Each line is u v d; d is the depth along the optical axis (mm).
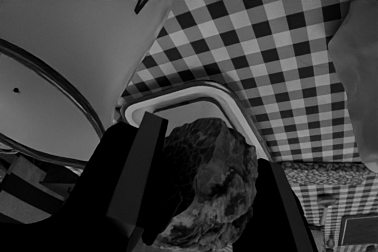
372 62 111
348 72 133
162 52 207
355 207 407
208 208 50
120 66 107
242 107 222
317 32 167
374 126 103
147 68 225
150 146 55
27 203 2111
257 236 60
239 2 161
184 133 70
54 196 2370
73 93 75
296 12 158
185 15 176
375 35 112
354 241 589
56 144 129
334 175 294
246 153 62
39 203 2218
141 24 119
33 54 70
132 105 246
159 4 135
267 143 287
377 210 408
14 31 69
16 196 2021
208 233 52
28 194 2138
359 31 126
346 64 134
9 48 63
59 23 82
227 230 55
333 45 152
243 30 178
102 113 94
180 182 56
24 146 123
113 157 53
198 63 210
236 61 202
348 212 431
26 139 125
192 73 221
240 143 64
